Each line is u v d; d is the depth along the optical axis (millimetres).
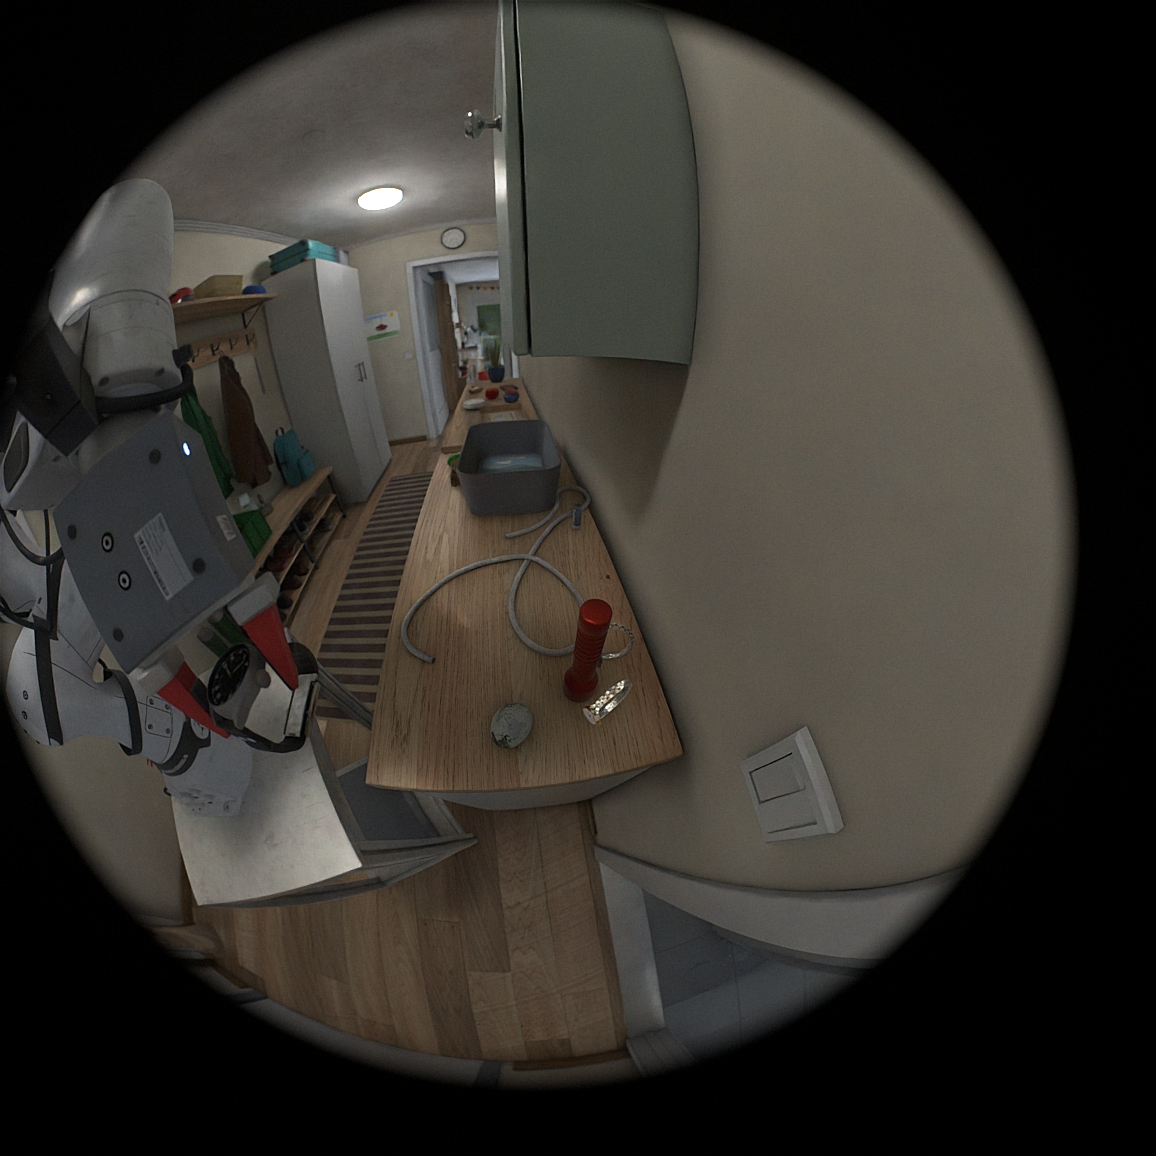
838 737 96
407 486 2623
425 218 1744
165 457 61
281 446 1614
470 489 561
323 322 1507
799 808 98
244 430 1251
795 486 144
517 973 304
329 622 1481
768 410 155
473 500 581
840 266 59
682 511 292
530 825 787
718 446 219
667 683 338
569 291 188
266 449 1478
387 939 360
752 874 114
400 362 2878
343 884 360
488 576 481
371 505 2418
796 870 76
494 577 479
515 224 150
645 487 375
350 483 2347
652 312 200
